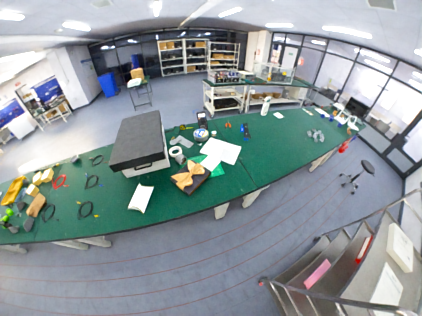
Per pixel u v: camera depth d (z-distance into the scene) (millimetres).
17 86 1997
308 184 1684
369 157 2115
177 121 2812
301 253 1030
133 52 5732
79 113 3597
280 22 2705
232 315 667
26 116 2461
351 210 1282
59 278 593
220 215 1278
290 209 1432
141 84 2801
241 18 3092
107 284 741
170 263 1017
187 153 1023
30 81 2314
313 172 1844
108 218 612
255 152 1043
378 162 1980
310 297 358
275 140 1164
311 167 1786
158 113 1023
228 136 1183
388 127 1839
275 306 685
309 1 1040
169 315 646
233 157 999
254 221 1358
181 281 898
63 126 2975
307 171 1863
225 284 888
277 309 660
